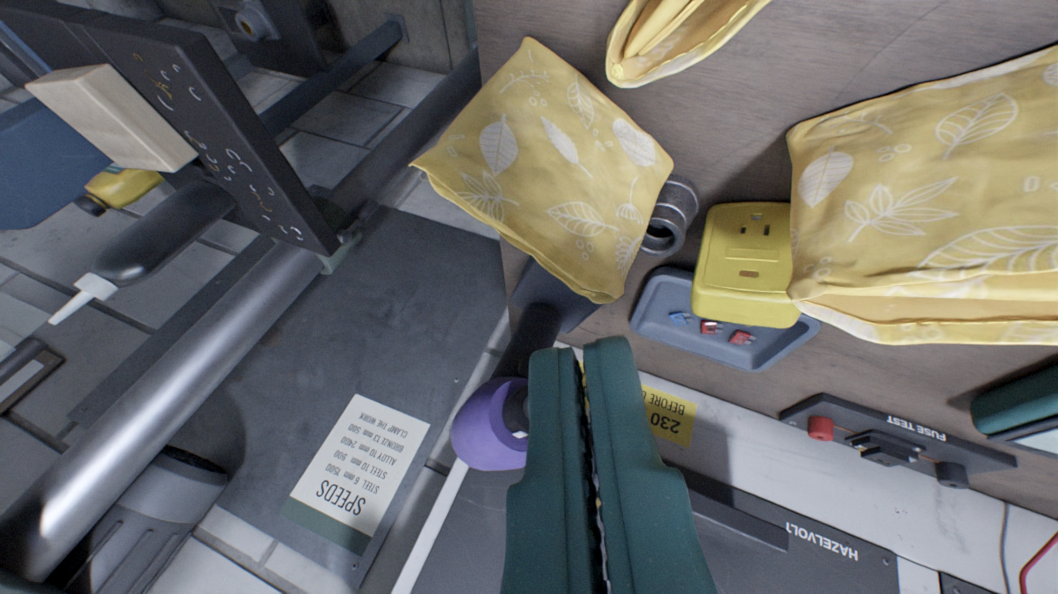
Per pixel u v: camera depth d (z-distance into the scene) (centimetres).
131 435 42.6
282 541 53.0
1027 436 27.0
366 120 109.4
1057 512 39.3
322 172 97.2
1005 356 26.9
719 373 43.5
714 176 24.7
